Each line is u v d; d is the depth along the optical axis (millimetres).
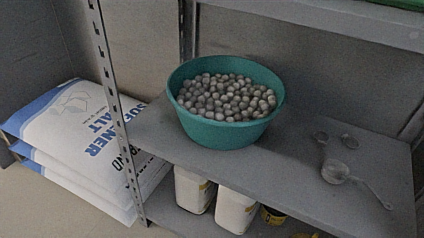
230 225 901
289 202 580
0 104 1039
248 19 750
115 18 975
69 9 1058
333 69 724
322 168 615
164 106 800
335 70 723
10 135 1120
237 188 614
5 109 1064
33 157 1056
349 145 717
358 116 770
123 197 942
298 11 332
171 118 762
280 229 957
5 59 999
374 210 574
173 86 701
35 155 1046
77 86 1152
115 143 920
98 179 866
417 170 784
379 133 771
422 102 668
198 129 622
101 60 560
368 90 714
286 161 665
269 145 703
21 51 1043
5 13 945
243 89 742
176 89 721
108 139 929
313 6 320
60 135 938
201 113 668
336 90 755
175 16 853
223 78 780
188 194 906
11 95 1067
